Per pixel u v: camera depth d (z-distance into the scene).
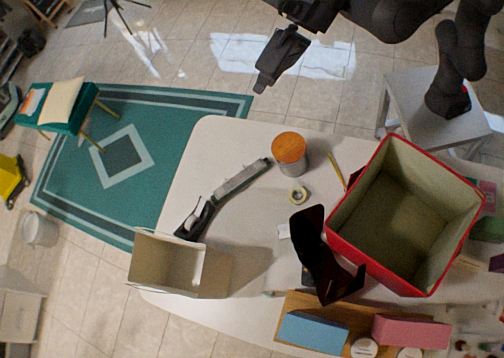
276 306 0.868
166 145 2.077
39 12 3.002
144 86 2.345
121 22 2.831
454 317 0.734
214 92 2.159
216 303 0.905
